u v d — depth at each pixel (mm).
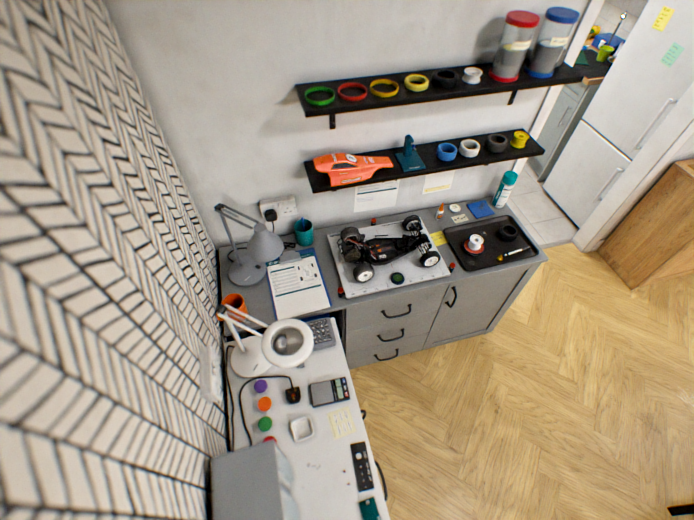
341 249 1582
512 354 2200
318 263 1560
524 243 1664
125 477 547
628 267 2499
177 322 921
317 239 1649
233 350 1293
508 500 1740
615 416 1993
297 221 1580
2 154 432
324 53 1105
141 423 629
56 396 437
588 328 2324
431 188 1709
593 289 2512
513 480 1792
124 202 751
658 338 2293
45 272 464
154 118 1099
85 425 479
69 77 632
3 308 386
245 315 1047
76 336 499
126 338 638
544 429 1942
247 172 1360
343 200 1612
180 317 952
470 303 1807
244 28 997
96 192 641
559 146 2921
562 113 2810
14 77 485
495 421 1960
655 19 2015
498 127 1530
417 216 1608
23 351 401
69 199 552
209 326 1234
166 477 682
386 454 1848
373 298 1462
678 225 2133
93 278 573
